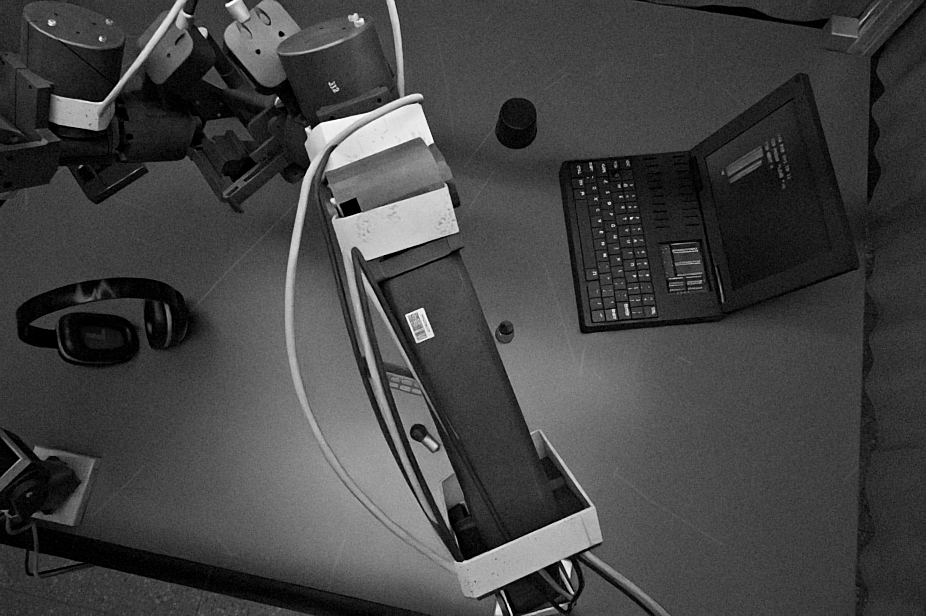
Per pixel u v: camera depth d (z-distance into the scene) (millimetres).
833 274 702
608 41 1016
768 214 789
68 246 933
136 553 817
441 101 991
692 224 889
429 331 366
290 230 935
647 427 848
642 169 912
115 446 852
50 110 450
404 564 806
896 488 762
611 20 1027
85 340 828
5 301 911
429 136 389
